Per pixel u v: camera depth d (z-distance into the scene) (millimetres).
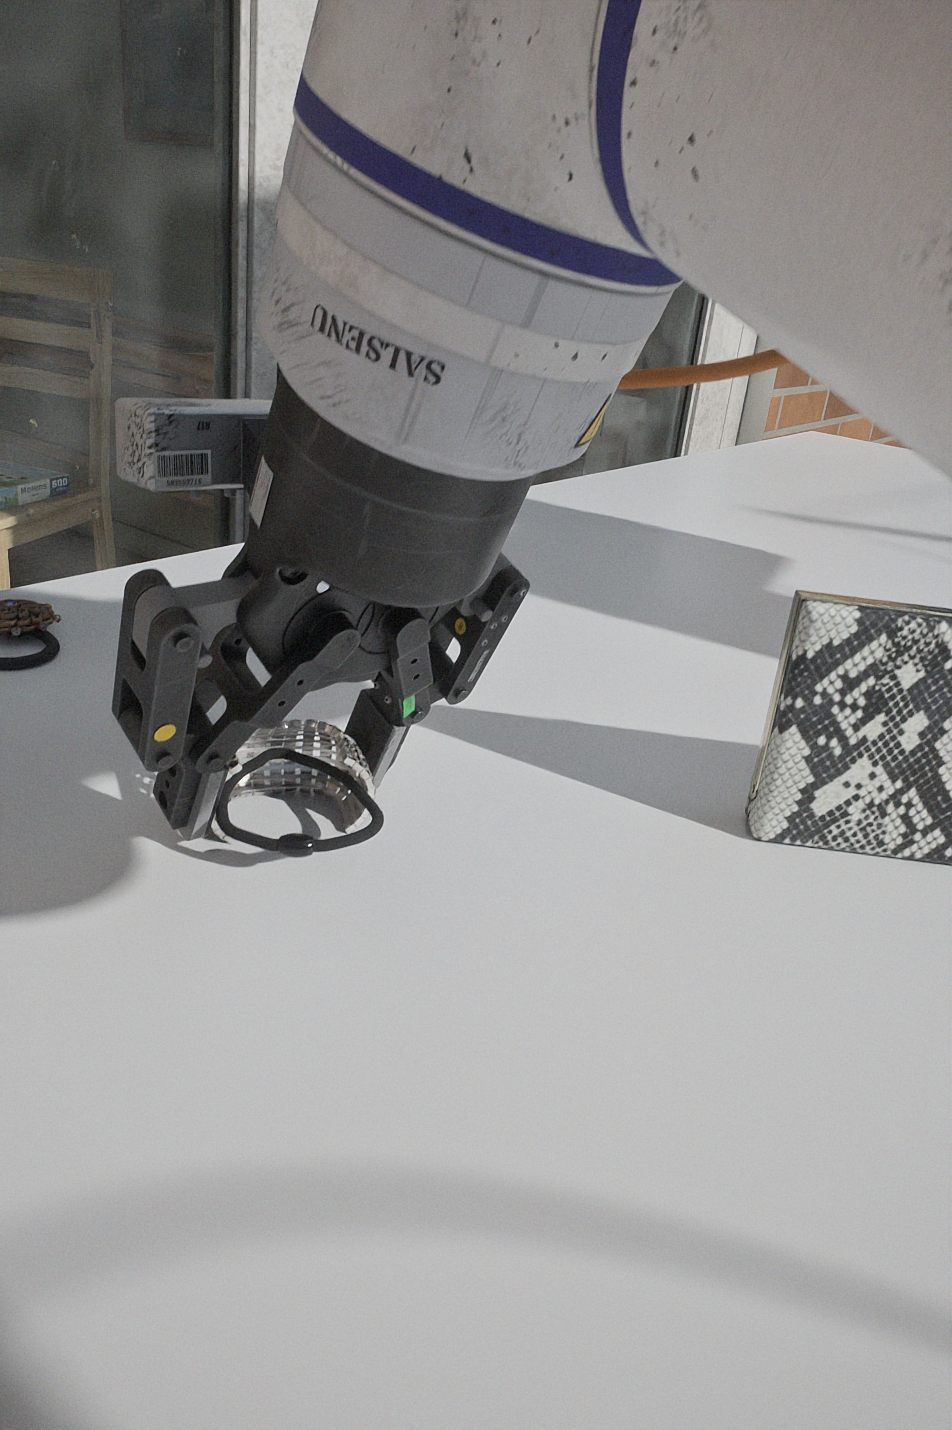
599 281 222
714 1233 240
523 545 776
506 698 511
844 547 878
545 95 187
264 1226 230
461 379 234
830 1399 208
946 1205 255
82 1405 192
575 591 684
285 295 244
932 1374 215
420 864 368
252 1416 193
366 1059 279
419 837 385
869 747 386
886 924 365
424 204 210
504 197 207
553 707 507
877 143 136
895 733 383
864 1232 245
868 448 1427
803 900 373
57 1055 269
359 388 239
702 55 152
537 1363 208
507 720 488
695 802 433
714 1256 235
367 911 340
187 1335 206
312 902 341
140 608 284
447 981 312
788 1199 252
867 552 870
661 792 438
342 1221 233
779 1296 227
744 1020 310
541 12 176
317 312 237
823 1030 310
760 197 155
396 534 271
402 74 201
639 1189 250
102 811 378
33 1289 211
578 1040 295
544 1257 230
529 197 206
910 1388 211
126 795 390
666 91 160
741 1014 312
